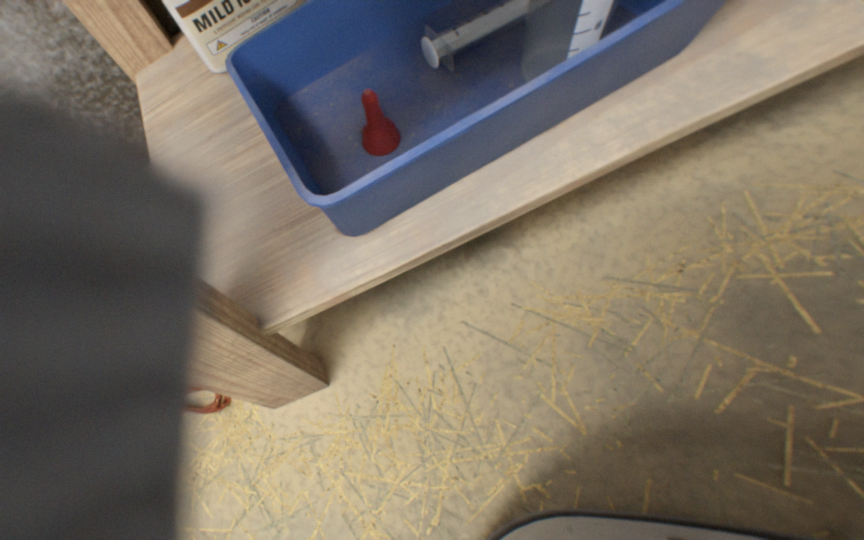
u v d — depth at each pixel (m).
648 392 0.435
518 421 0.476
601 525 0.307
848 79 0.476
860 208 0.429
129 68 0.653
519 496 0.447
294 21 0.430
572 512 0.356
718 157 0.491
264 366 0.429
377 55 0.472
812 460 0.375
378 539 0.485
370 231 0.398
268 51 0.448
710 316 0.436
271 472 0.567
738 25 0.335
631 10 0.371
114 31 0.595
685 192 0.491
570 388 0.467
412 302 0.580
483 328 0.531
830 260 0.421
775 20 0.326
